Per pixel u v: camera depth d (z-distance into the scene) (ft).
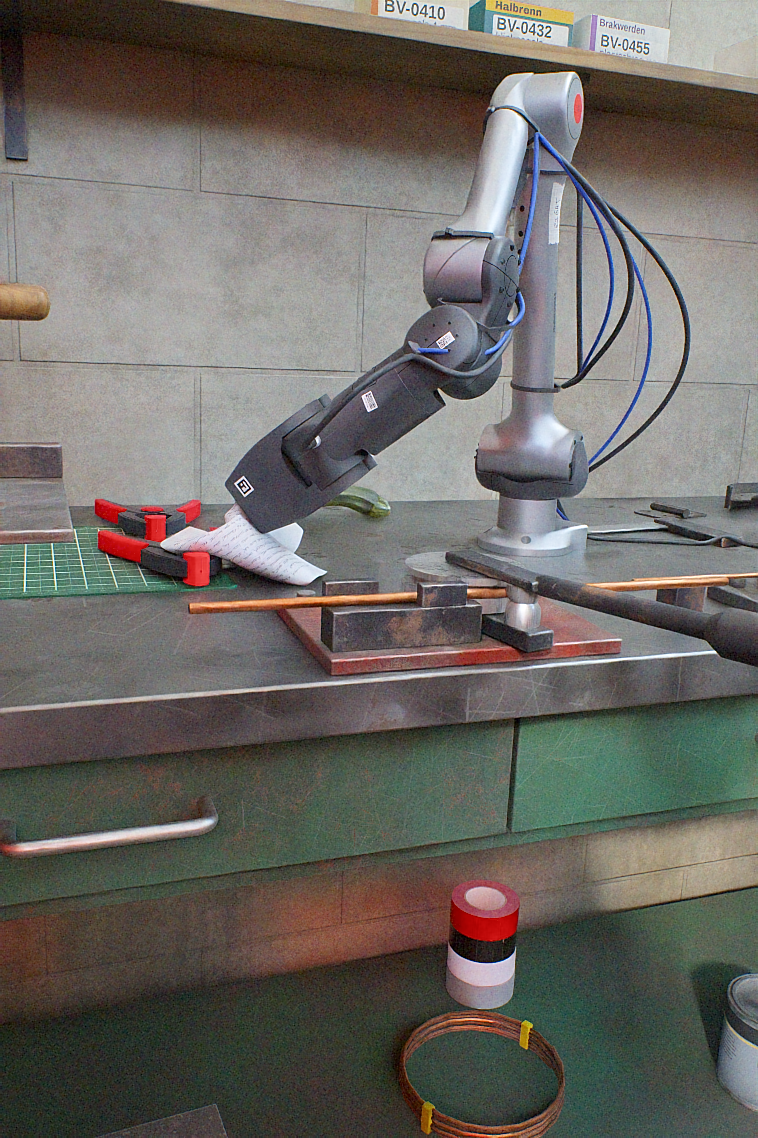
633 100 4.253
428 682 2.199
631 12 4.413
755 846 5.912
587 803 2.581
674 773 2.659
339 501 4.073
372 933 5.112
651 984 4.648
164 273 3.998
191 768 2.176
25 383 3.917
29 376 3.916
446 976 4.553
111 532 3.193
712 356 4.989
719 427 5.106
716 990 4.625
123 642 2.321
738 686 2.513
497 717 2.284
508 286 2.740
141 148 3.860
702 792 2.709
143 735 2.000
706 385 5.018
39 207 3.786
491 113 2.890
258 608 2.146
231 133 3.960
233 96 3.930
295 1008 4.372
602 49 3.958
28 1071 3.934
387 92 4.131
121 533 3.516
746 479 5.244
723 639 1.739
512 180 2.826
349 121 4.106
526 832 2.588
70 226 3.839
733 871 5.899
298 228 4.138
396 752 2.346
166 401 4.120
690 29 4.529
